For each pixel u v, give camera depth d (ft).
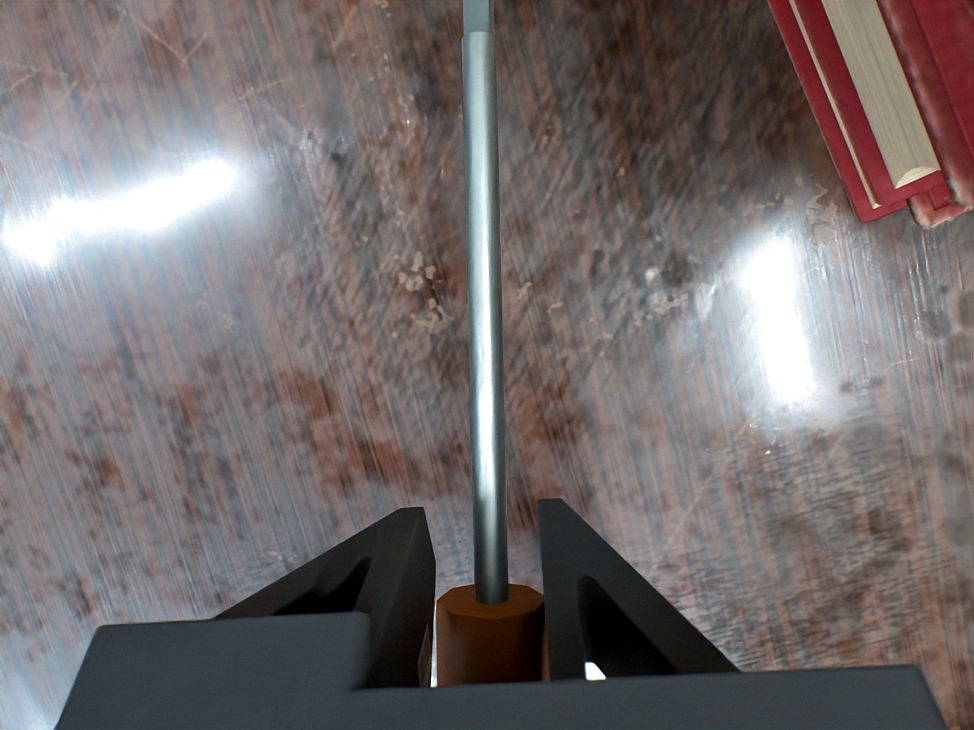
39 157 0.658
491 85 0.434
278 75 0.621
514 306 0.636
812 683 0.243
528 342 0.641
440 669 0.441
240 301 0.662
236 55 0.622
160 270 0.665
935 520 0.631
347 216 0.637
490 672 0.416
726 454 0.640
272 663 0.267
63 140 0.652
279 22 0.613
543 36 0.592
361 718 0.249
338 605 0.368
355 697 0.255
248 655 0.271
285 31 0.614
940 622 0.647
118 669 0.272
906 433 0.620
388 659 0.307
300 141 0.630
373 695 0.255
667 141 0.597
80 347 0.688
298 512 0.696
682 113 0.592
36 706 0.771
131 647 0.278
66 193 0.661
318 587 0.355
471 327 0.439
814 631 0.662
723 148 0.593
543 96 0.601
